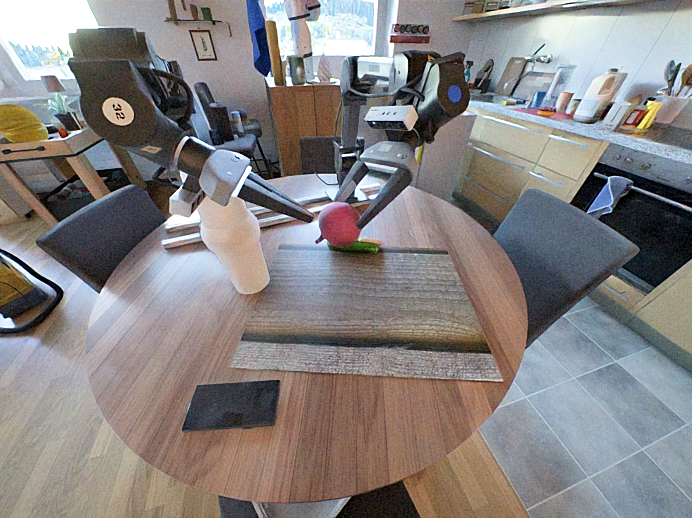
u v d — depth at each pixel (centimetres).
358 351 47.9
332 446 36.5
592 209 133.9
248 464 34.8
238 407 39.6
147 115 22.8
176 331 51.6
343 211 38.1
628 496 85.0
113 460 93.4
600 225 65.1
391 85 43.6
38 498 84.6
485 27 243.4
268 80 172.1
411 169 38.3
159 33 197.6
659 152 109.0
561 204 74.1
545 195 78.7
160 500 85.0
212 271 65.7
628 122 131.2
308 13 142.6
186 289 60.7
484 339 49.8
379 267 66.5
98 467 91.7
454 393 42.2
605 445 96.7
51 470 90.7
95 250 71.1
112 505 83.8
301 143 132.9
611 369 120.3
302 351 47.9
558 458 93.8
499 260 69.1
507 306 56.6
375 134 319.2
